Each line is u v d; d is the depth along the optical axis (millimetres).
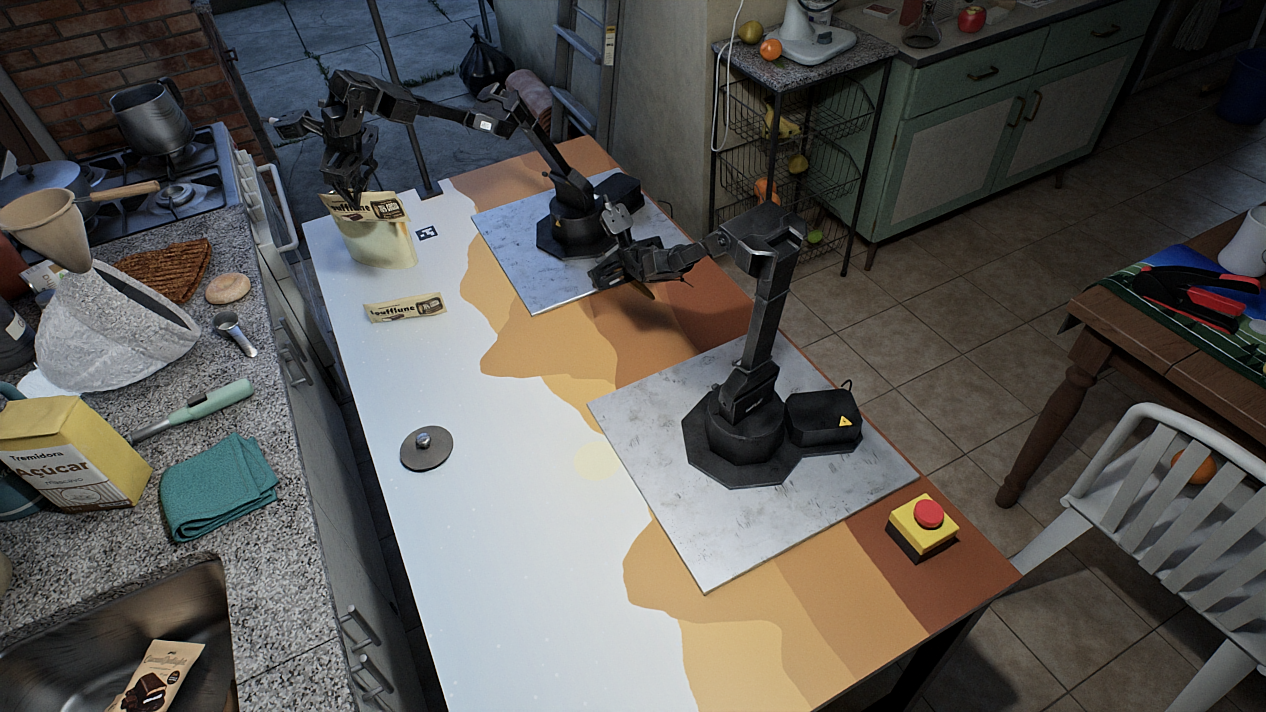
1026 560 1620
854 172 2468
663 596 1019
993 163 2558
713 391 1166
